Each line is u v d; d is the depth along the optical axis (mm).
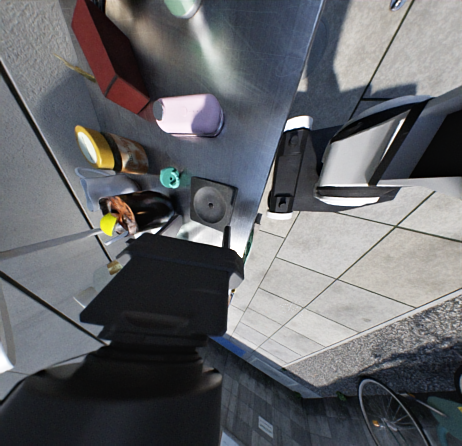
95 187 213
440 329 817
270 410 2166
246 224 217
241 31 117
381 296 877
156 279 68
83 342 383
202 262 83
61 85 208
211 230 259
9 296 226
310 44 105
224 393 2255
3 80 165
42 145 214
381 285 843
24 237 222
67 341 340
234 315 1935
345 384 1577
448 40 398
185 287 69
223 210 205
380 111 180
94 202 210
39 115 198
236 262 94
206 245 98
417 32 413
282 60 115
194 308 61
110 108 221
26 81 180
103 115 235
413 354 984
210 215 225
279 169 629
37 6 170
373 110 185
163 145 212
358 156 196
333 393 1814
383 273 804
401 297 825
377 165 169
